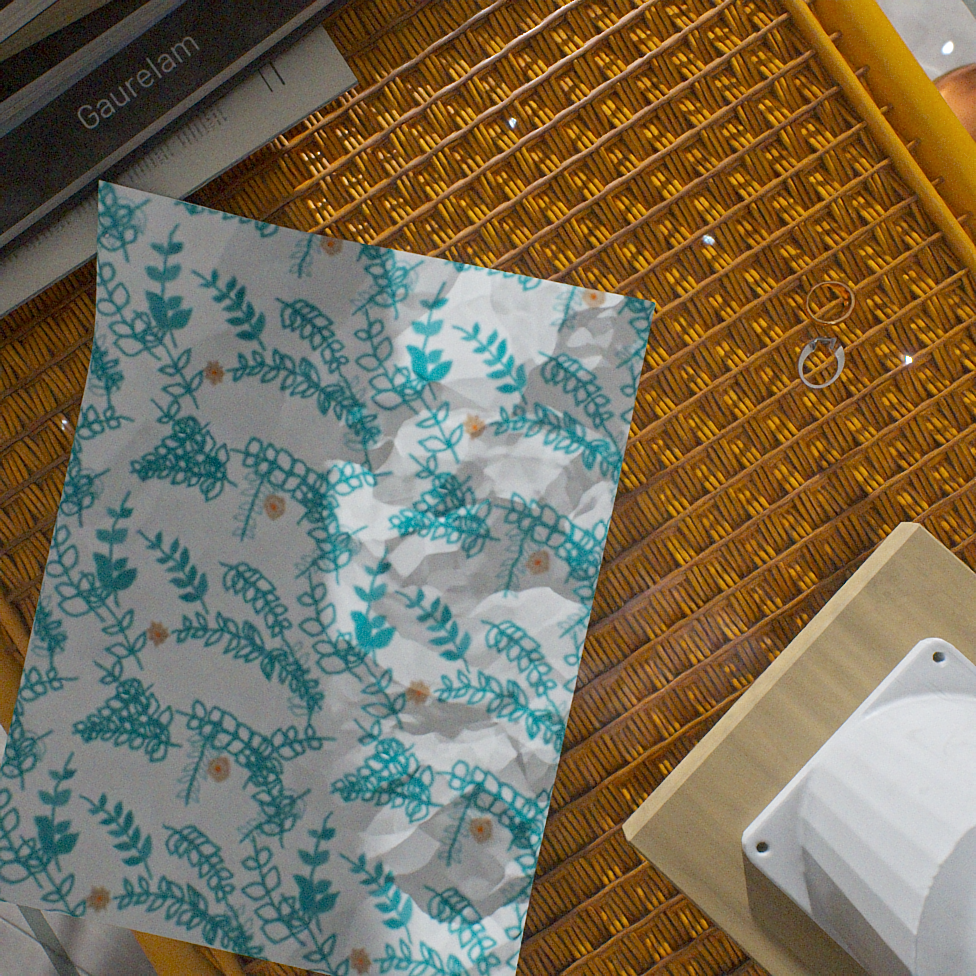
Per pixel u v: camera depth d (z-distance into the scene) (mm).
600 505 285
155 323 291
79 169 261
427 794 287
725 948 302
